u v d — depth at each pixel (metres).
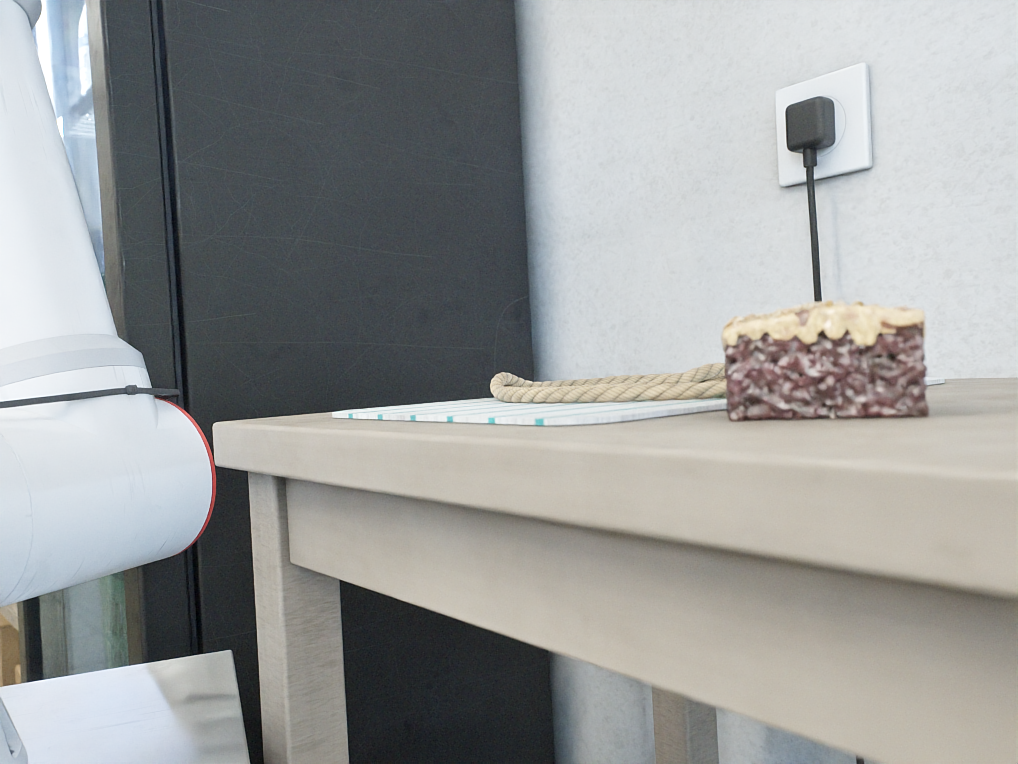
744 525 0.242
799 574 0.255
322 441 0.438
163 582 0.773
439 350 0.953
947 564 0.200
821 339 0.334
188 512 0.600
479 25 0.994
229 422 0.543
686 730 0.748
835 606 0.247
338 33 0.885
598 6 0.955
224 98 0.812
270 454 0.488
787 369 0.338
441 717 0.946
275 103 0.843
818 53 0.756
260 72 0.834
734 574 0.273
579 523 0.295
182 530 0.603
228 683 0.647
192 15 0.796
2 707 0.491
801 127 0.735
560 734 1.070
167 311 0.779
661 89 0.892
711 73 0.844
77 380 0.550
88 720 0.594
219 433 0.546
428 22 0.952
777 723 0.264
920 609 0.228
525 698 1.018
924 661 0.228
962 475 0.196
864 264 0.734
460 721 0.961
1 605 0.511
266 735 0.552
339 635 0.549
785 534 0.232
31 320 0.557
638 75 0.915
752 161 0.813
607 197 0.959
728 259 0.839
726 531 0.247
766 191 0.803
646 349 0.927
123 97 0.761
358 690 0.886
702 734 0.758
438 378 0.951
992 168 0.653
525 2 1.047
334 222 0.878
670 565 0.293
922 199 0.694
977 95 0.659
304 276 0.857
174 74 0.785
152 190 0.773
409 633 0.924
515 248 1.020
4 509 0.478
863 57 0.726
